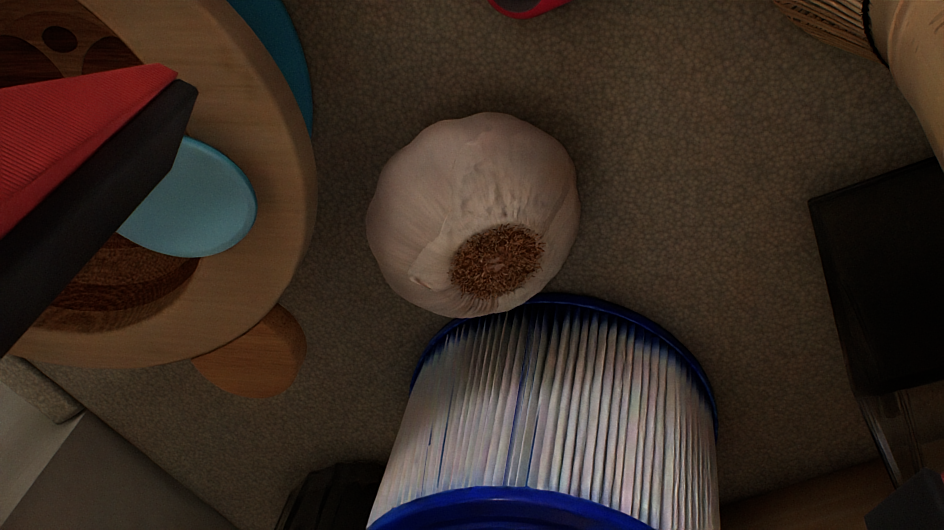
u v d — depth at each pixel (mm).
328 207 274
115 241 264
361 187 267
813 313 264
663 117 237
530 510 211
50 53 240
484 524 219
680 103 233
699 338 277
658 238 259
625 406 243
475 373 257
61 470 335
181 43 189
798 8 210
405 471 243
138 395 341
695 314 272
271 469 353
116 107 59
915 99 128
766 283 261
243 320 233
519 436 230
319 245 283
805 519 291
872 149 231
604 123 241
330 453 341
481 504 213
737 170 242
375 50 240
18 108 53
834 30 177
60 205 52
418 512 219
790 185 241
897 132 227
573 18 225
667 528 219
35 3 230
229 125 198
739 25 219
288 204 208
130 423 352
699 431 262
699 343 278
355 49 241
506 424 233
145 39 190
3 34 238
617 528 209
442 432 243
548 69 235
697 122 236
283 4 237
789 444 296
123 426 354
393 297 290
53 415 358
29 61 242
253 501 367
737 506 312
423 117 250
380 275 285
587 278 271
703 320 273
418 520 221
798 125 231
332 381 318
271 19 239
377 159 260
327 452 341
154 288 252
